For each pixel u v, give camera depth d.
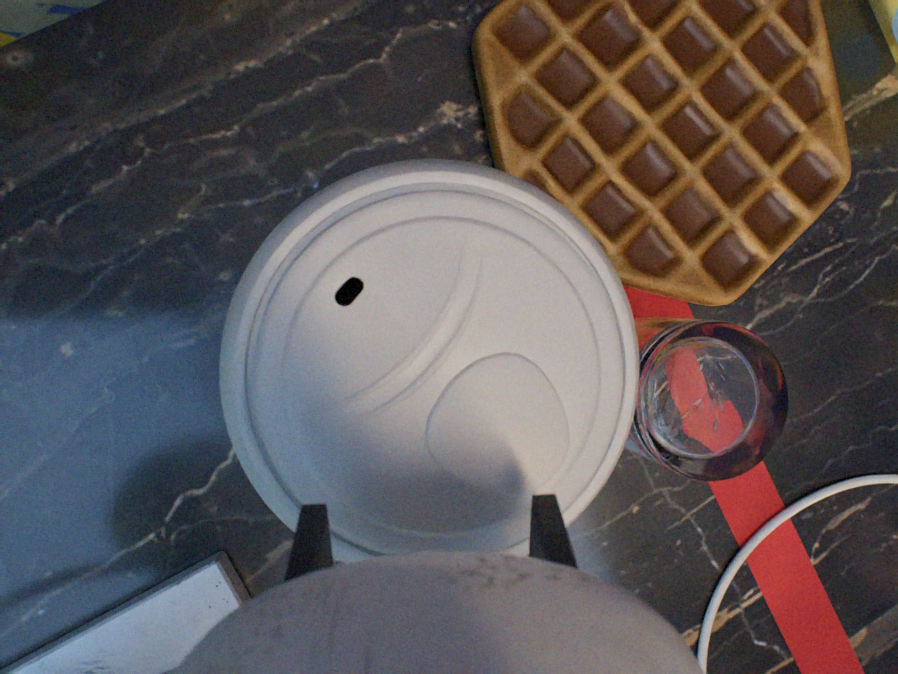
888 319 0.328
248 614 0.079
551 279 0.131
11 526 0.280
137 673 0.274
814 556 0.326
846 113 0.323
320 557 0.103
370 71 0.295
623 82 0.294
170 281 0.286
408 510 0.128
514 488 0.130
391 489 0.127
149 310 0.285
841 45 0.322
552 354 0.131
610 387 0.134
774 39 0.303
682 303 0.315
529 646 0.068
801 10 0.304
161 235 0.285
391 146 0.296
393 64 0.296
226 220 0.288
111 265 0.283
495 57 0.282
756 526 0.322
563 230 0.139
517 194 0.137
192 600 0.276
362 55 0.294
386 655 0.066
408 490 0.128
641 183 0.297
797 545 0.324
